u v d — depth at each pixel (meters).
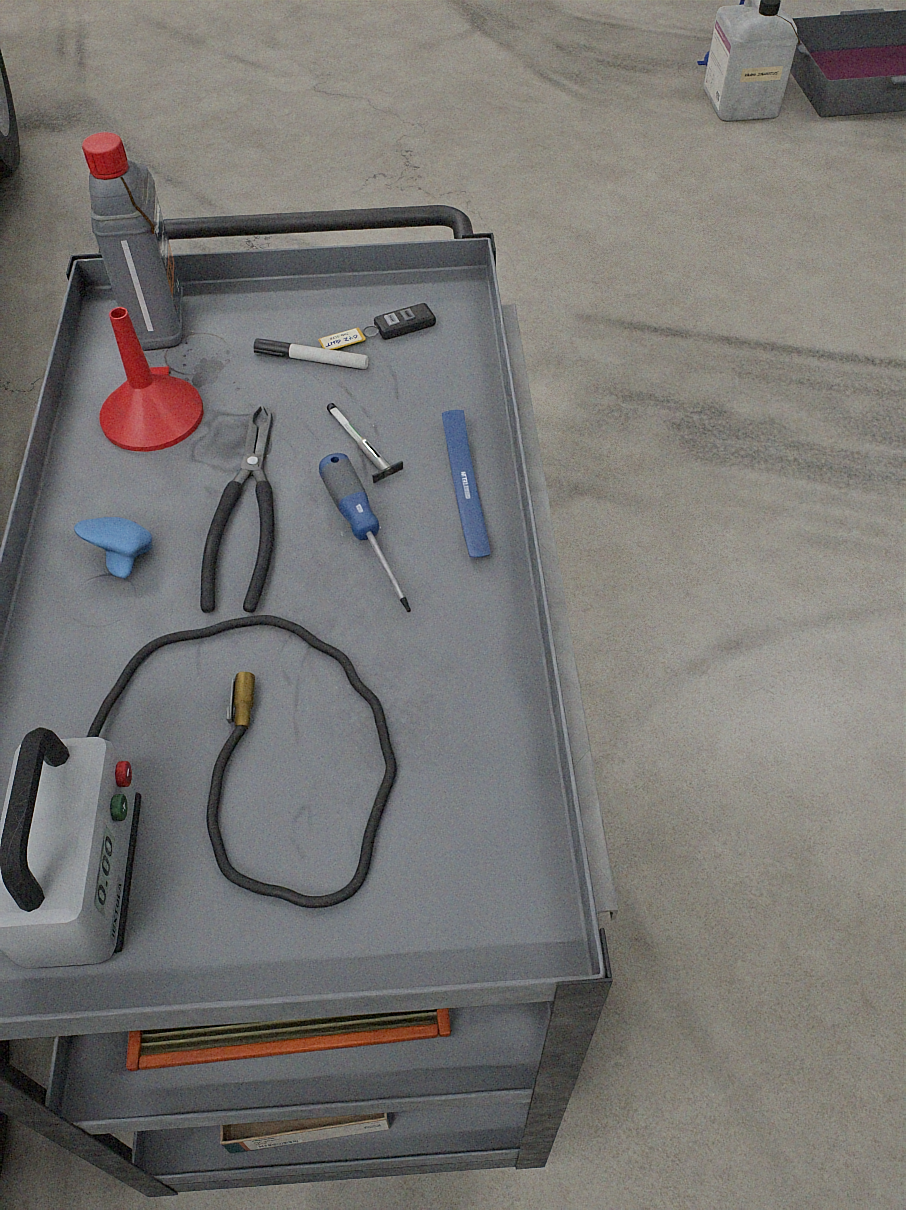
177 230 1.300
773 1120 1.472
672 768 1.811
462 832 0.825
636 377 2.429
